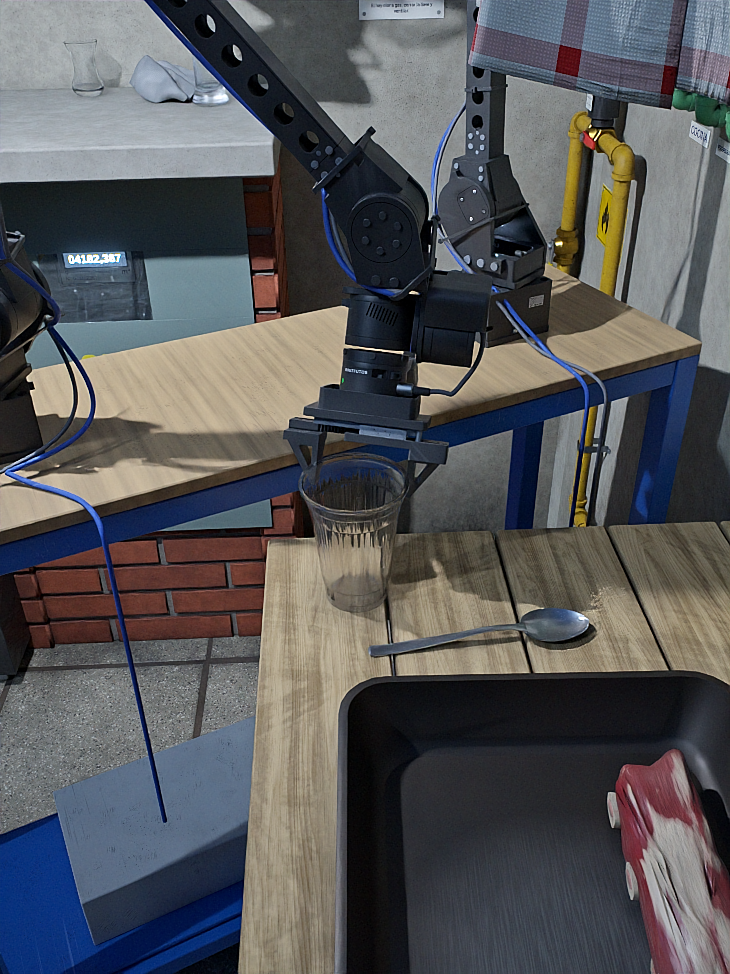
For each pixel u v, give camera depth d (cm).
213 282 149.1
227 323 153.2
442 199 106.2
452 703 67.1
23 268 82.1
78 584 184.3
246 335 112.9
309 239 181.1
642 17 32.3
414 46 162.6
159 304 150.8
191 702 178.7
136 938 123.3
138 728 173.4
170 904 125.3
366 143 70.3
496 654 76.5
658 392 113.4
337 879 53.4
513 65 35.3
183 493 85.9
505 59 35.2
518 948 55.2
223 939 125.0
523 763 66.8
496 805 63.8
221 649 191.2
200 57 72.2
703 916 52.4
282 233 172.3
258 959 55.0
